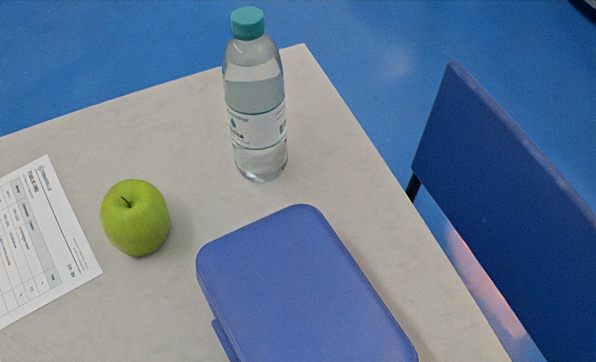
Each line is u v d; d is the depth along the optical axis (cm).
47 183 66.0
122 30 209.5
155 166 67.3
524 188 59.2
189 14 213.8
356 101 179.3
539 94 179.9
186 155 68.2
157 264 58.6
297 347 44.7
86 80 191.4
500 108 60.9
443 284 56.0
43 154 69.3
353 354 44.2
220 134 70.2
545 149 164.2
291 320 46.3
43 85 191.1
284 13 211.6
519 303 64.1
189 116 72.5
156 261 58.8
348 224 61.1
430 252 58.4
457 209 72.1
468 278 137.7
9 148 70.2
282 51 80.3
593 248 51.2
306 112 72.2
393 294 55.5
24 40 210.2
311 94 74.3
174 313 54.9
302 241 51.2
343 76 187.1
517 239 62.1
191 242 60.2
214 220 62.0
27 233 61.3
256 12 50.1
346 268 49.2
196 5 217.7
